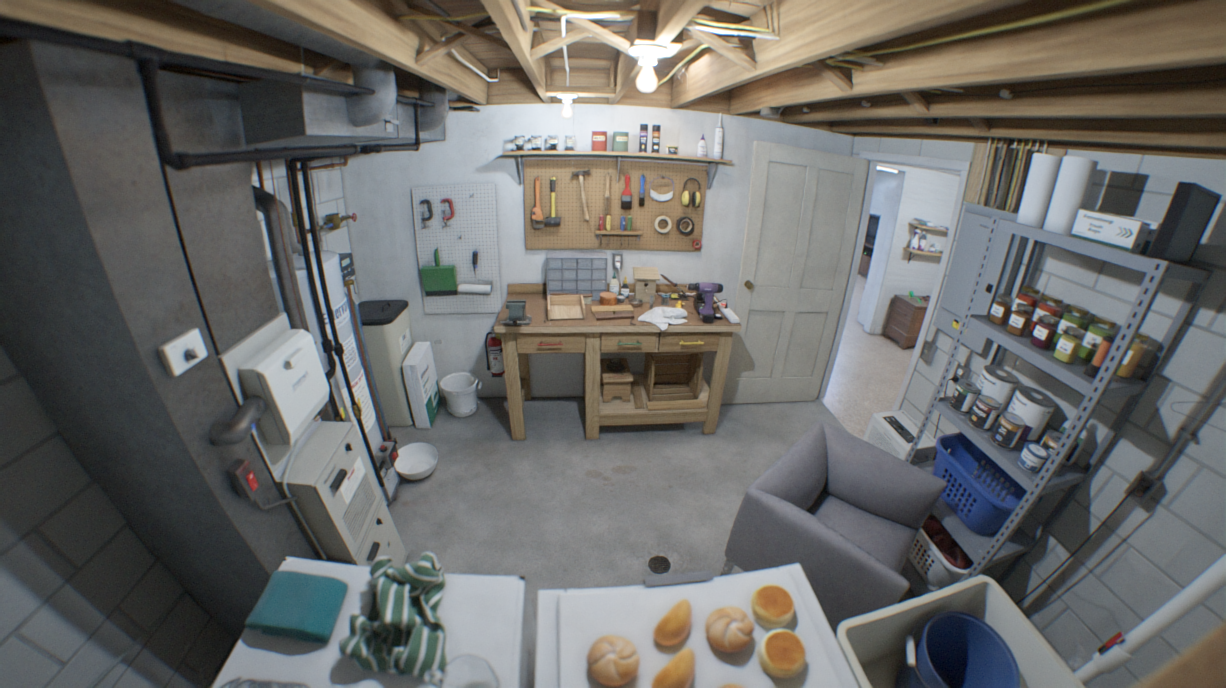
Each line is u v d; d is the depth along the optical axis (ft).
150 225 2.131
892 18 1.953
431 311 9.462
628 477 8.294
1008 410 4.509
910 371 7.270
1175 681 0.622
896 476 5.100
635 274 8.989
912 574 5.460
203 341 2.728
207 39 2.176
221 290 3.108
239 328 3.382
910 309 13.830
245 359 3.408
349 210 8.242
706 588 2.917
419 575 2.655
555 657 2.429
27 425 2.106
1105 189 3.368
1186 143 2.208
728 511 7.456
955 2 1.491
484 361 10.264
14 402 2.018
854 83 4.083
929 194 13.194
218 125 2.813
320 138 3.809
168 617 3.198
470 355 10.153
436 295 9.240
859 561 3.801
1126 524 3.098
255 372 3.318
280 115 3.173
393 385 8.766
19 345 1.899
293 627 2.149
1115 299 3.379
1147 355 3.024
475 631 2.548
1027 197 3.762
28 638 1.845
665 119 8.191
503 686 2.199
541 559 6.361
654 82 3.458
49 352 1.967
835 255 9.225
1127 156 3.060
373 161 7.860
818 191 8.533
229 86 2.847
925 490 4.843
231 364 3.198
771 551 4.718
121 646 2.584
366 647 2.249
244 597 3.453
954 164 5.757
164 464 2.539
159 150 1.512
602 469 8.485
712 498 7.776
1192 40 1.112
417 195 8.262
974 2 1.387
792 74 5.455
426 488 7.586
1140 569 2.866
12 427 1.990
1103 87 2.200
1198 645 0.681
